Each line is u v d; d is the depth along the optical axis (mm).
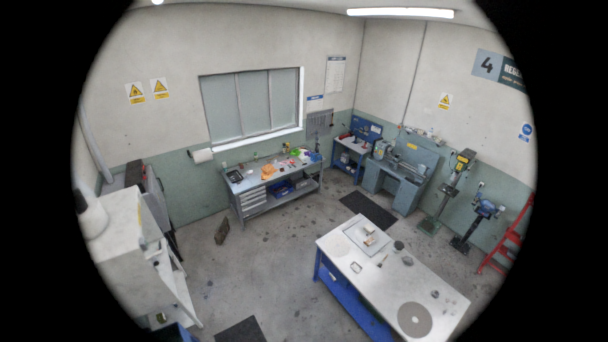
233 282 2759
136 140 2518
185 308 1868
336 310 2497
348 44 3891
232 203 3997
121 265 1258
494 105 2569
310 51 3483
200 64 2592
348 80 4343
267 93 3574
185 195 3316
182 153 2984
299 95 3916
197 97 2765
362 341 2175
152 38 2123
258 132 3829
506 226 2778
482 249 3197
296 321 2372
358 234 2466
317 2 2413
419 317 1648
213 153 3265
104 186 2266
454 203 3478
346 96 4533
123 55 2010
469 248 3250
